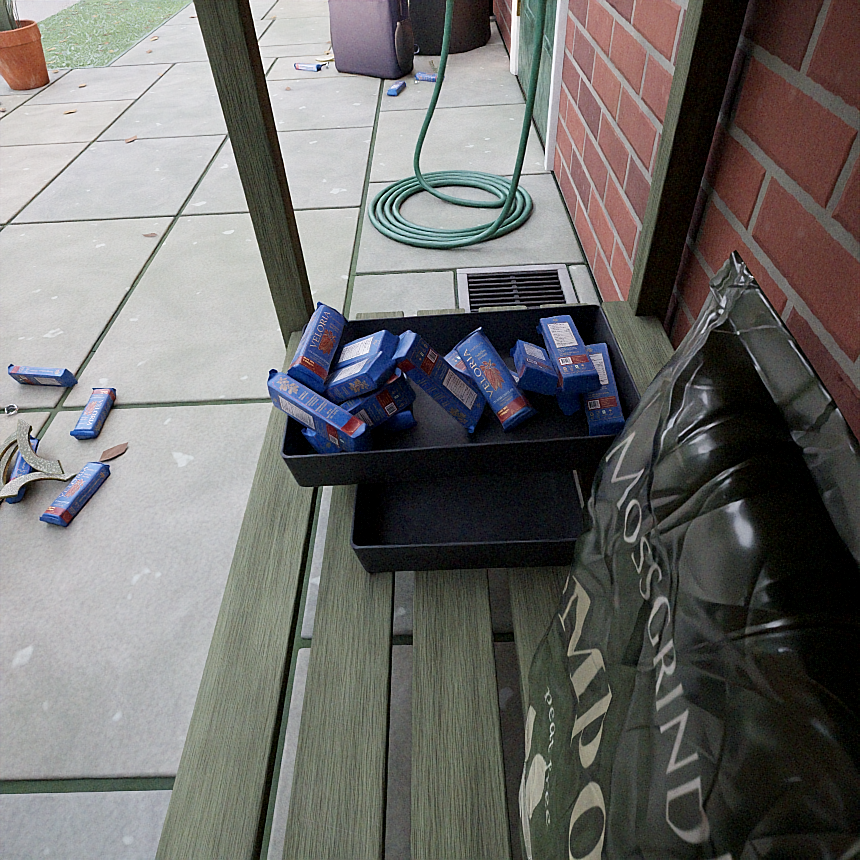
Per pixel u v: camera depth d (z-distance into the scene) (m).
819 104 0.516
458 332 0.711
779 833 0.133
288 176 1.765
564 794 0.237
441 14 2.524
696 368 0.218
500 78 2.344
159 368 1.148
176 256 1.456
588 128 1.296
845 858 0.121
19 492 0.911
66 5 3.837
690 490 0.191
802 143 0.542
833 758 0.128
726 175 0.687
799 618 0.146
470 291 1.289
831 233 0.507
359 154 1.859
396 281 1.329
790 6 0.552
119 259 1.458
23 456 0.937
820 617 0.143
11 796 0.639
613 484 0.240
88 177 1.832
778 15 0.571
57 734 0.681
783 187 0.575
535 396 0.648
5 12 2.378
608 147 1.152
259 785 0.454
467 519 0.615
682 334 0.832
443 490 0.643
